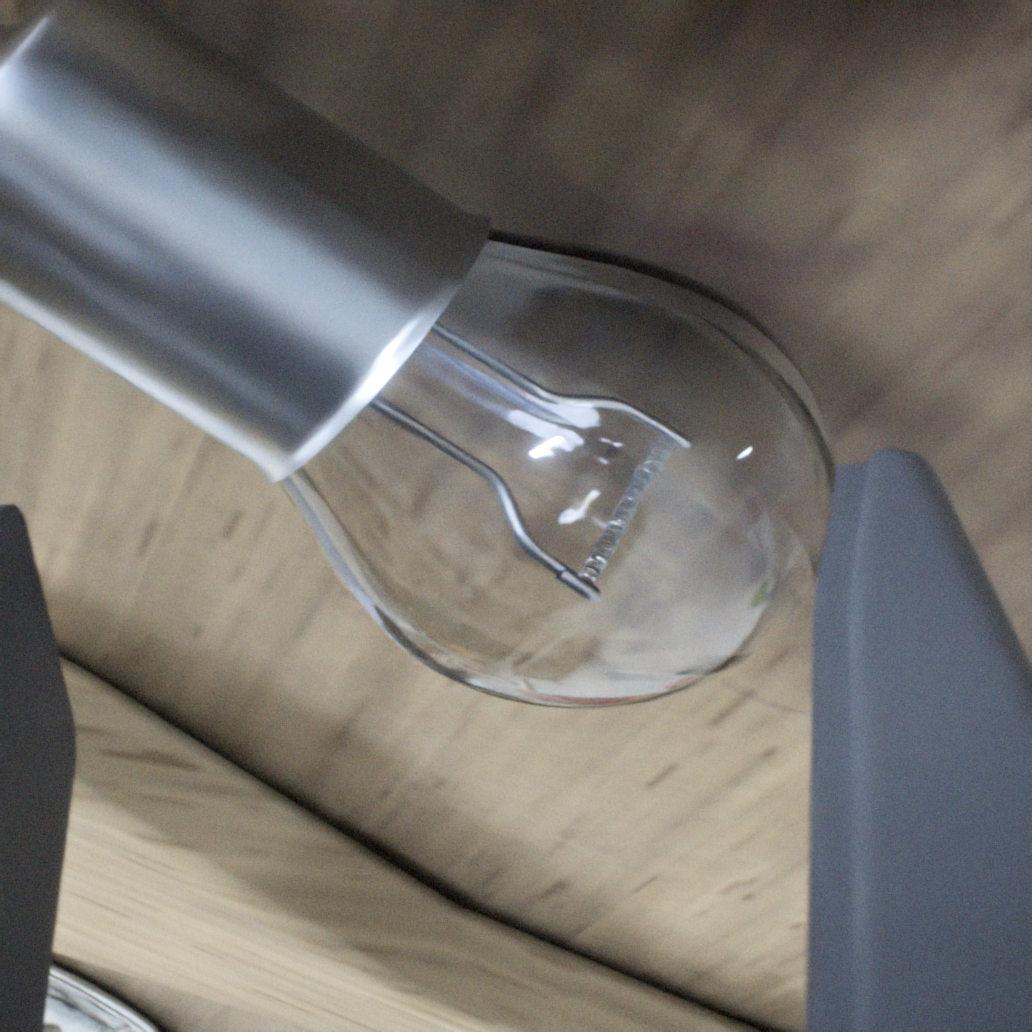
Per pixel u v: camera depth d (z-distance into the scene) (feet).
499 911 0.680
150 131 0.328
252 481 0.492
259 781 0.631
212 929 0.648
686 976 0.683
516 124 0.363
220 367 0.339
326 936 0.636
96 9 0.331
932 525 0.246
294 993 0.679
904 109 0.334
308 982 0.665
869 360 0.390
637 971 0.692
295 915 0.630
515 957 0.670
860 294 0.375
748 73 0.337
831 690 0.215
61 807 0.300
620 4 0.332
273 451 0.349
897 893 0.177
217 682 0.592
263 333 0.335
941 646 0.218
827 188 0.355
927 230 0.356
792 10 0.323
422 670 0.550
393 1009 0.663
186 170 0.329
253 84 0.342
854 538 0.249
